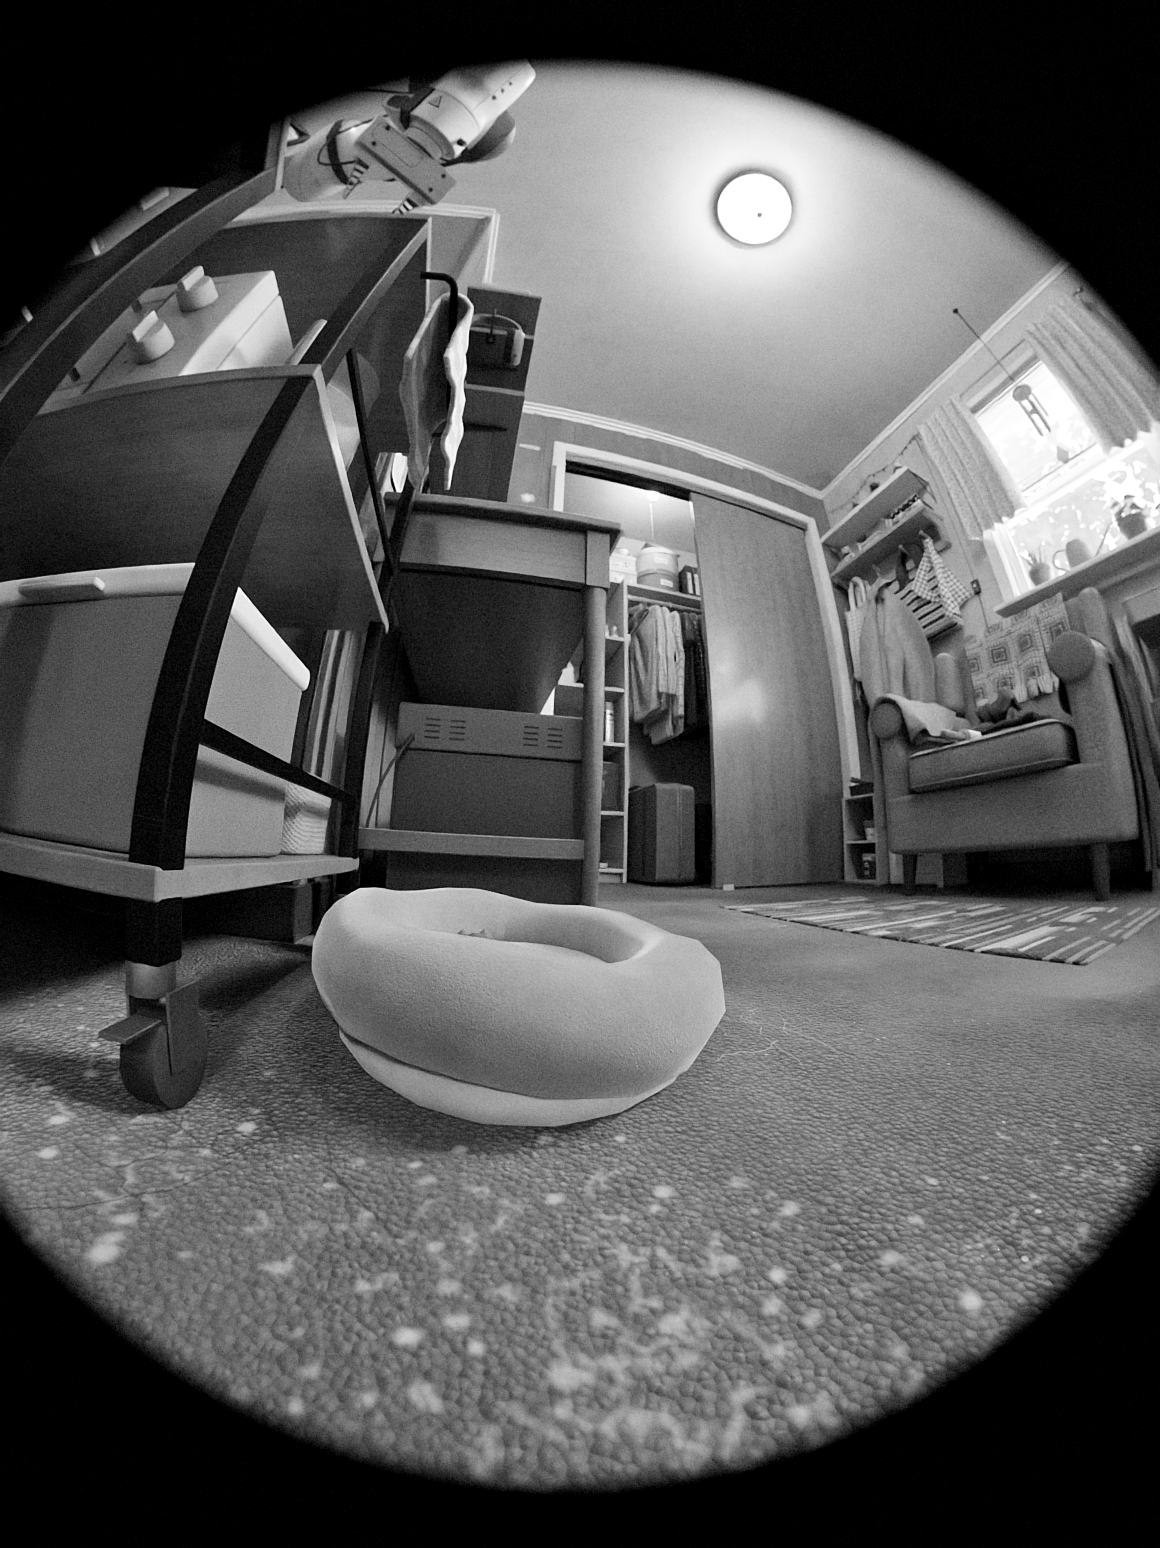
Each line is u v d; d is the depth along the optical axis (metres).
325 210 0.763
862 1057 0.224
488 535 0.704
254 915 0.475
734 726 1.800
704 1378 0.050
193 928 0.451
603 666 0.706
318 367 0.197
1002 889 1.013
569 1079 0.170
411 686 1.427
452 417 0.398
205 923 0.456
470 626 0.888
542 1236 0.107
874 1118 0.156
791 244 0.908
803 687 1.937
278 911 0.484
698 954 0.263
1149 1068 0.101
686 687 2.244
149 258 0.114
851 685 1.983
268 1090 0.171
